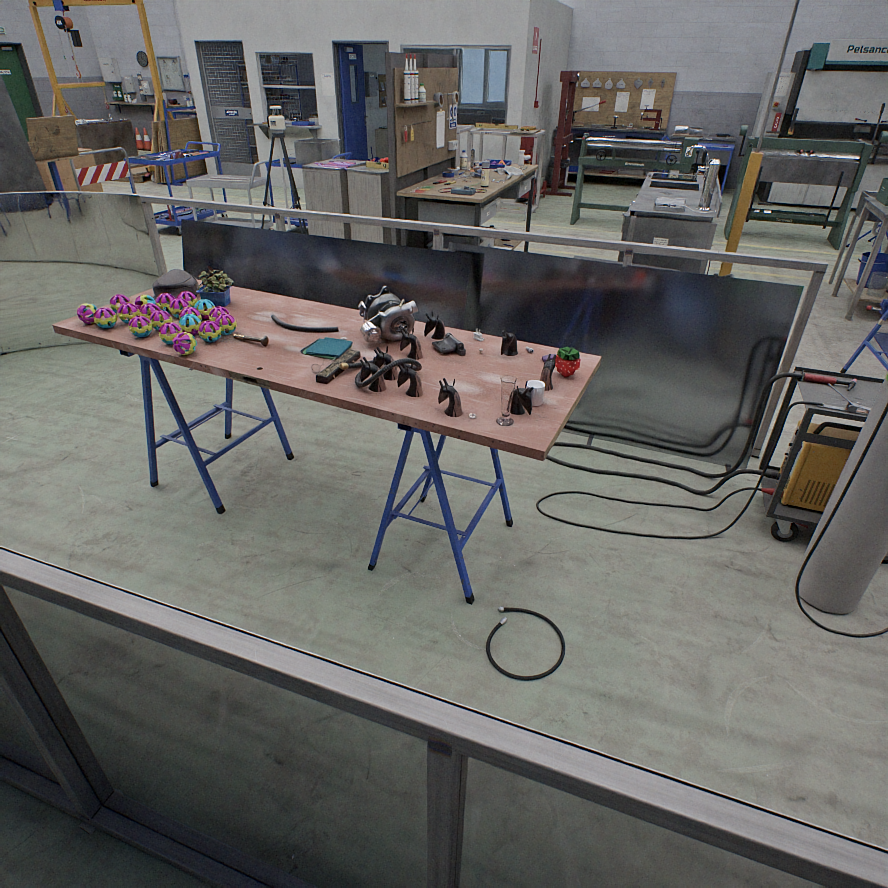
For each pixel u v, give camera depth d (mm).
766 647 2151
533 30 7867
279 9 8535
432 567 2473
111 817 1588
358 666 2062
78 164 7883
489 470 3068
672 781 714
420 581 2405
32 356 4167
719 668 2074
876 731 1882
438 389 1999
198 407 3585
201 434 3327
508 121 8229
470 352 2258
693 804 692
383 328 2257
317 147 6523
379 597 2330
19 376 3903
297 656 858
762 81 9467
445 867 966
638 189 10161
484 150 8528
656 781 714
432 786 848
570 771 723
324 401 1971
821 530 2219
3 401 3616
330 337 2364
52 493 2858
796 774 1764
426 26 7995
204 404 3617
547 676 2038
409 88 4485
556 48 9301
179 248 6602
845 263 5351
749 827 672
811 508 2578
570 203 9043
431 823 906
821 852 651
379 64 10059
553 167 9381
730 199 9507
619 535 2656
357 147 9665
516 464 3118
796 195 8958
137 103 13271
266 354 2219
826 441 2319
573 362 2044
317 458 3141
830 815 1667
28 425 3384
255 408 3583
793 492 2570
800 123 9290
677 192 4927
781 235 7494
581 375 2103
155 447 2779
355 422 3459
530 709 1933
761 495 2918
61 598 963
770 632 2209
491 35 7785
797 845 657
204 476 2659
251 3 8627
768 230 7716
